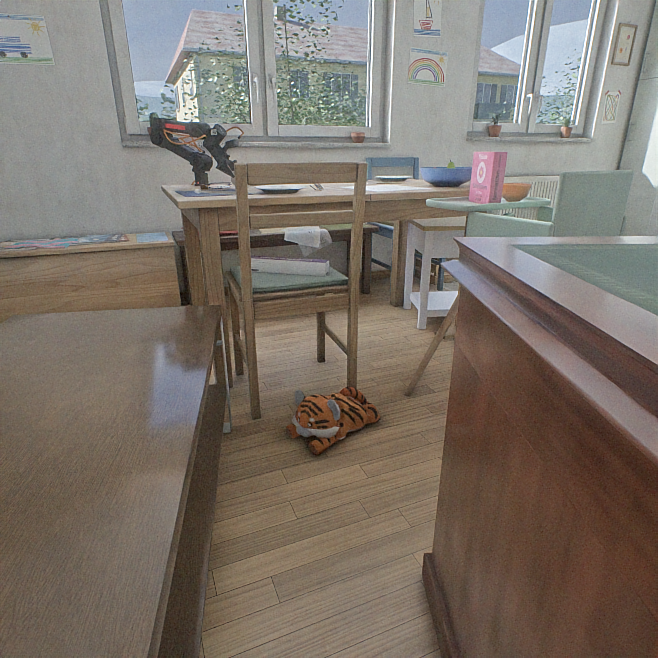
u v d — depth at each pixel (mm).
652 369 303
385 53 2994
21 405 851
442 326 1621
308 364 2034
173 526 574
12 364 1017
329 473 1340
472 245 672
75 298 2336
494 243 686
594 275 505
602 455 376
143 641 438
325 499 1239
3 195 2378
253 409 1594
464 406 738
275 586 990
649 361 299
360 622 914
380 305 2823
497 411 600
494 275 589
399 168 3205
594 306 403
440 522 897
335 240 2830
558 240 709
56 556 531
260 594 972
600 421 378
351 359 1661
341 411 1501
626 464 346
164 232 2678
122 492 631
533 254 611
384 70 3029
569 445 426
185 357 1050
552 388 456
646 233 3784
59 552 536
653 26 3576
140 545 546
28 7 2168
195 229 2182
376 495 1253
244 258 1382
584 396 349
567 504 430
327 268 1646
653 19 3569
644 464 327
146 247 2367
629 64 3663
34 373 975
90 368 997
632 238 725
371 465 1374
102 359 1041
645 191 3812
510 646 566
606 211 1311
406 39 2917
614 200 1312
